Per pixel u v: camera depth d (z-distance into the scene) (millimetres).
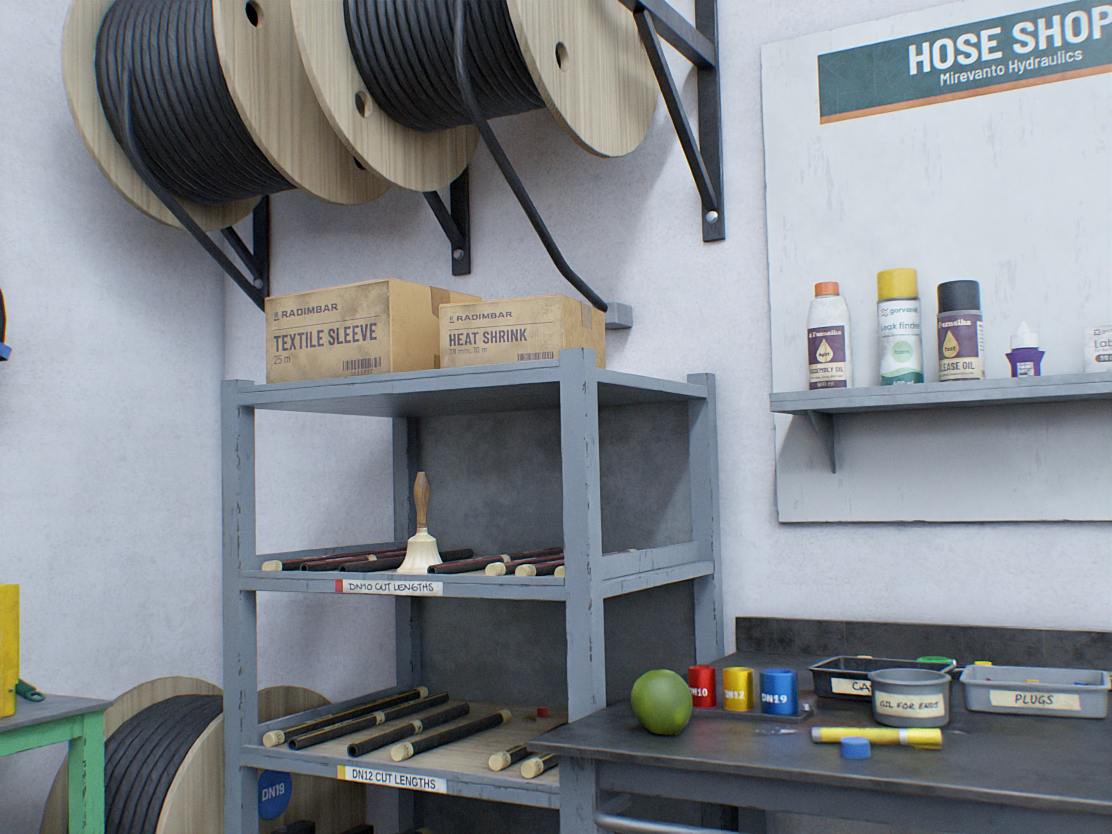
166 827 1821
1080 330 1661
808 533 1866
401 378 1648
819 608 1851
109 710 2073
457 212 2228
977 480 1723
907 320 1691
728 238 1956
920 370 1695
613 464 2015
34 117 2139
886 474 1791
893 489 1785
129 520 2286
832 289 1757
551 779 1555
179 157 2022
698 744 1239
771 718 1343
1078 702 1317
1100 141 1658
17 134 2105
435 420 2212
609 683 2002
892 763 1137
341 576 1688
